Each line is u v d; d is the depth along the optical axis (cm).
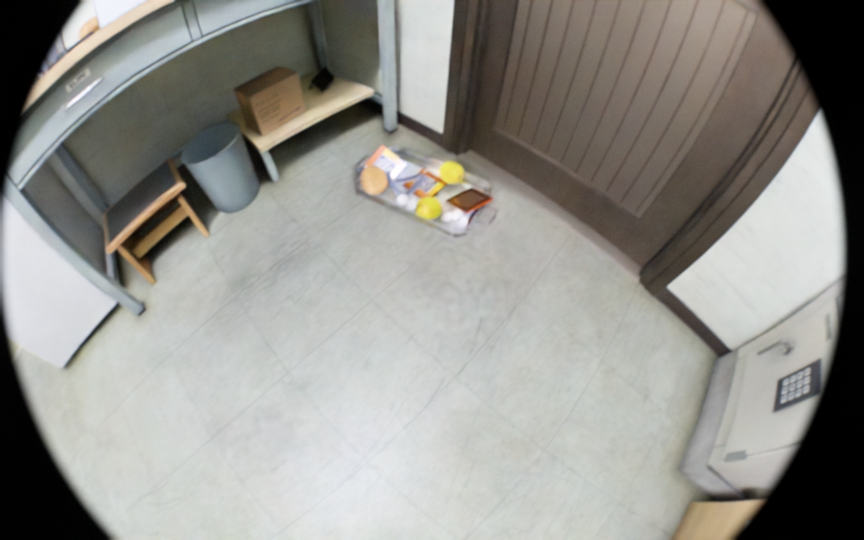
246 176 93.2
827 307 23.3
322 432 62.2
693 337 74.9
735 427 39.3
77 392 52.2
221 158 79.1
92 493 32.9
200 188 106.7
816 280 30.3
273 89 87.2
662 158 64.4
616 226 88.8
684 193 63.2
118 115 68.8
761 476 24.8
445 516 51.8
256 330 75.5
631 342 75.5
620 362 72.3
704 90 43.9
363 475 57.0
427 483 56.5
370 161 104.3
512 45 76.2
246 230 94.6
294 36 110.3
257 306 79.6
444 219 96.5
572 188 94.0
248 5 49.7
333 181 107.8
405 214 97.5
